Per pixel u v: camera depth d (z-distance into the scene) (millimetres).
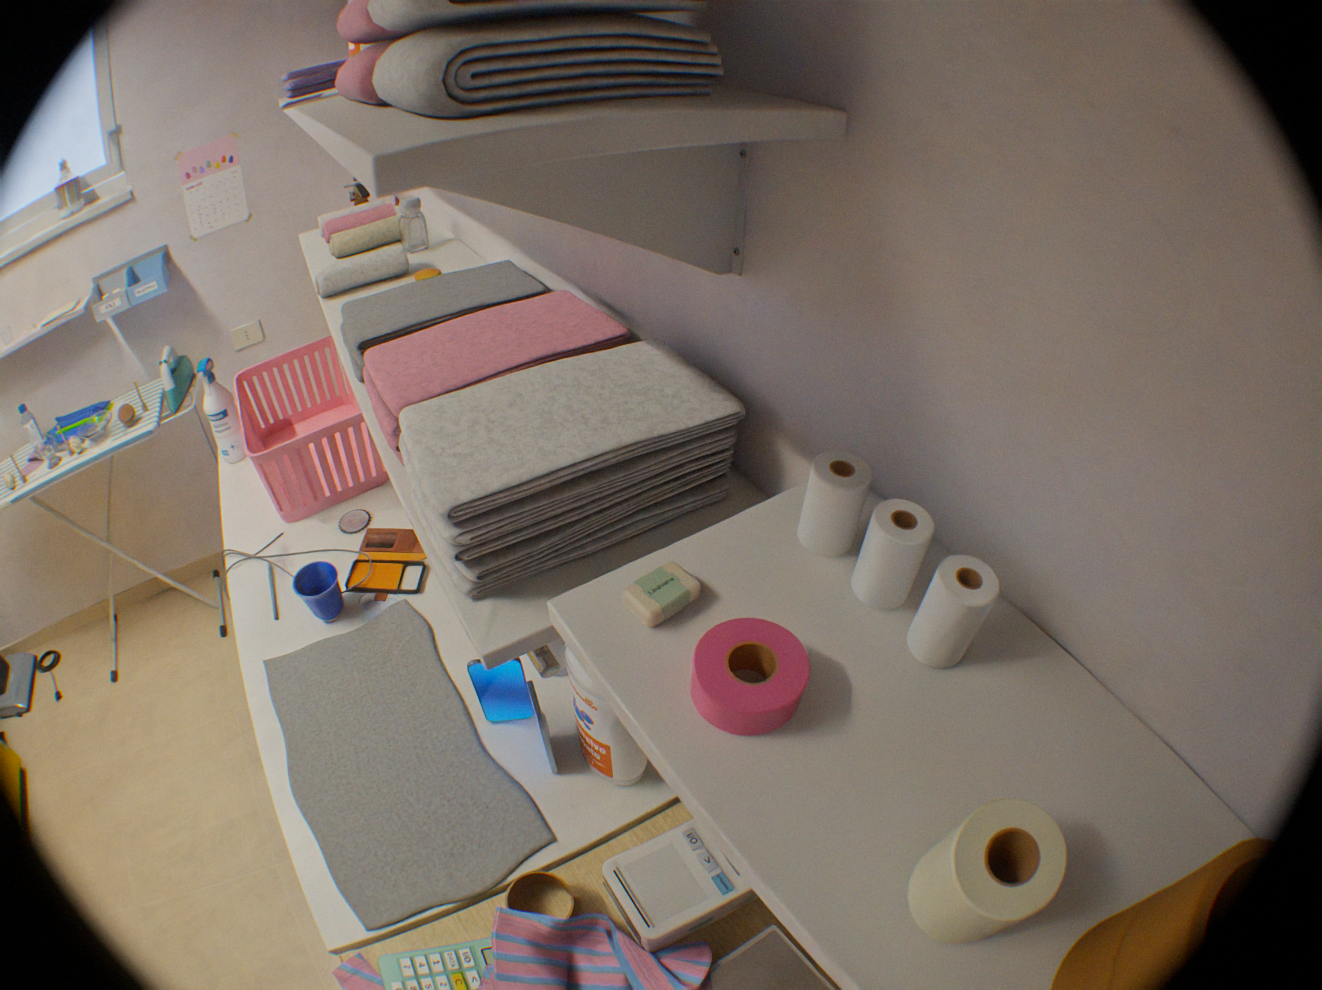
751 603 372
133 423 1469
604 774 794
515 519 441
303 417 1447
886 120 321
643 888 591
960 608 300
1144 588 276
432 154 236
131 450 1766
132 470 1802
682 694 325
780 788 282
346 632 983
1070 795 260
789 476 535
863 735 303
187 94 1277
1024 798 263
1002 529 360
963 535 391
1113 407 268
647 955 597
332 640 961
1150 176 202
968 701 314
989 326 322
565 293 720
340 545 1137
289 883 1323
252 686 877
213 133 1412
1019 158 261
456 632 999
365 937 598
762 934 619
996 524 364
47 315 1302
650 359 560
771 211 437
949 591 303
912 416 398
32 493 1245
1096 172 227
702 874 605
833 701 320
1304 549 178
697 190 435
